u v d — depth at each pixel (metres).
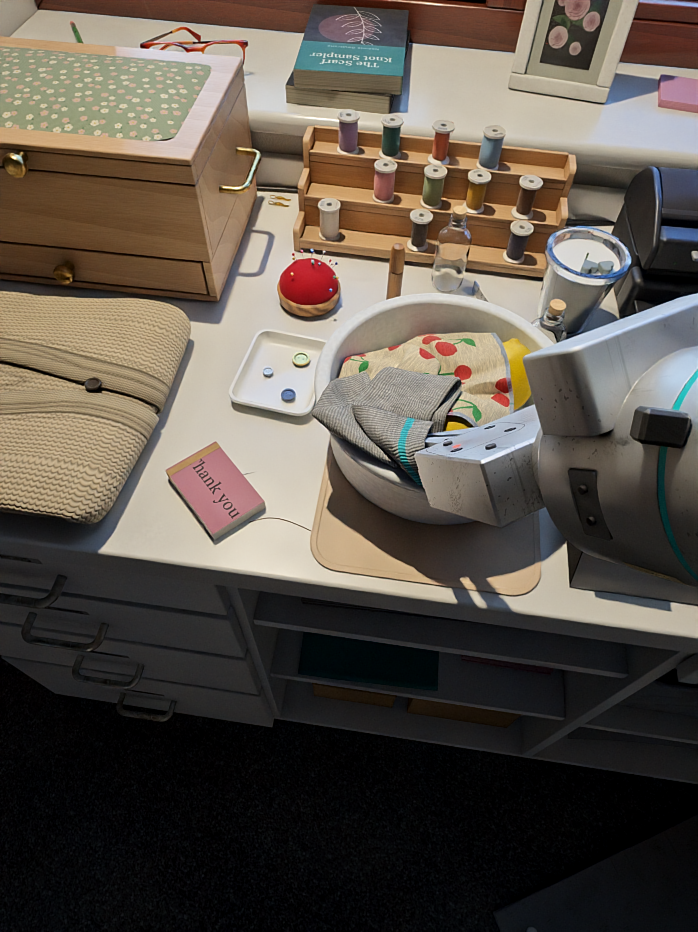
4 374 0.601
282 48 0.874
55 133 0.596
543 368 0.247
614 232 0.761
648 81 0.847
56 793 1.220
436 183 0.729
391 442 0.480
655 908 1.129
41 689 1.331
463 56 0.875
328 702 1.229
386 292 0.743
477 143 0.746
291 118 0.771
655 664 0.694
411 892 1.144
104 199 0.623
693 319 0.245
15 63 0.660
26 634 0.766
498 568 0.538
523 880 1.159
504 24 0.858
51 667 1.033
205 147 0.613
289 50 0.871
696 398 0.206
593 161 0.760
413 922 1.119
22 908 1.115
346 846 1.182
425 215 0.737
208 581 0.557
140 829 1.189
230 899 1.131
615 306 0.740
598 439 0.242
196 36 0.866
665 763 1.182
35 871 1.146
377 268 0.768
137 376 0.597
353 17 0.835
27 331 0.629
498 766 1.269
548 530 0.563
